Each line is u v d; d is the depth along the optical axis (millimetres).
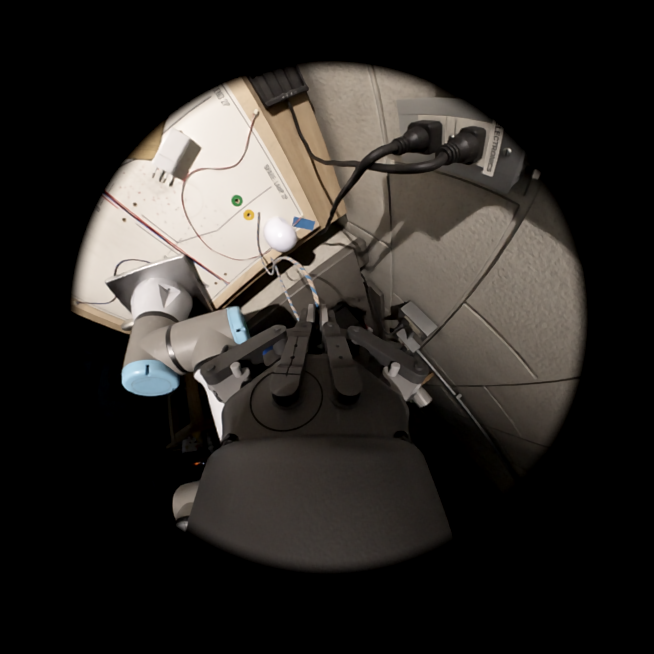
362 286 632
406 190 208
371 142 182
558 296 94
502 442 342
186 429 1112
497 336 217
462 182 128
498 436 356
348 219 451
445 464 1454
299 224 341
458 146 60
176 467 3157
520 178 68
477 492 757
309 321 120
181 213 204
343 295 611
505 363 223
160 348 174
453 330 340
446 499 1035
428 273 304
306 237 394
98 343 748
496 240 138
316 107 186
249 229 293
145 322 189
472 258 187
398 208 252
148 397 977
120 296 204
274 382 59
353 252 466
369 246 459
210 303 365
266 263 373
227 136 157
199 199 206
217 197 220
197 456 3030
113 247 158
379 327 1060
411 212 233
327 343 87
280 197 277
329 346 85
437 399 892
